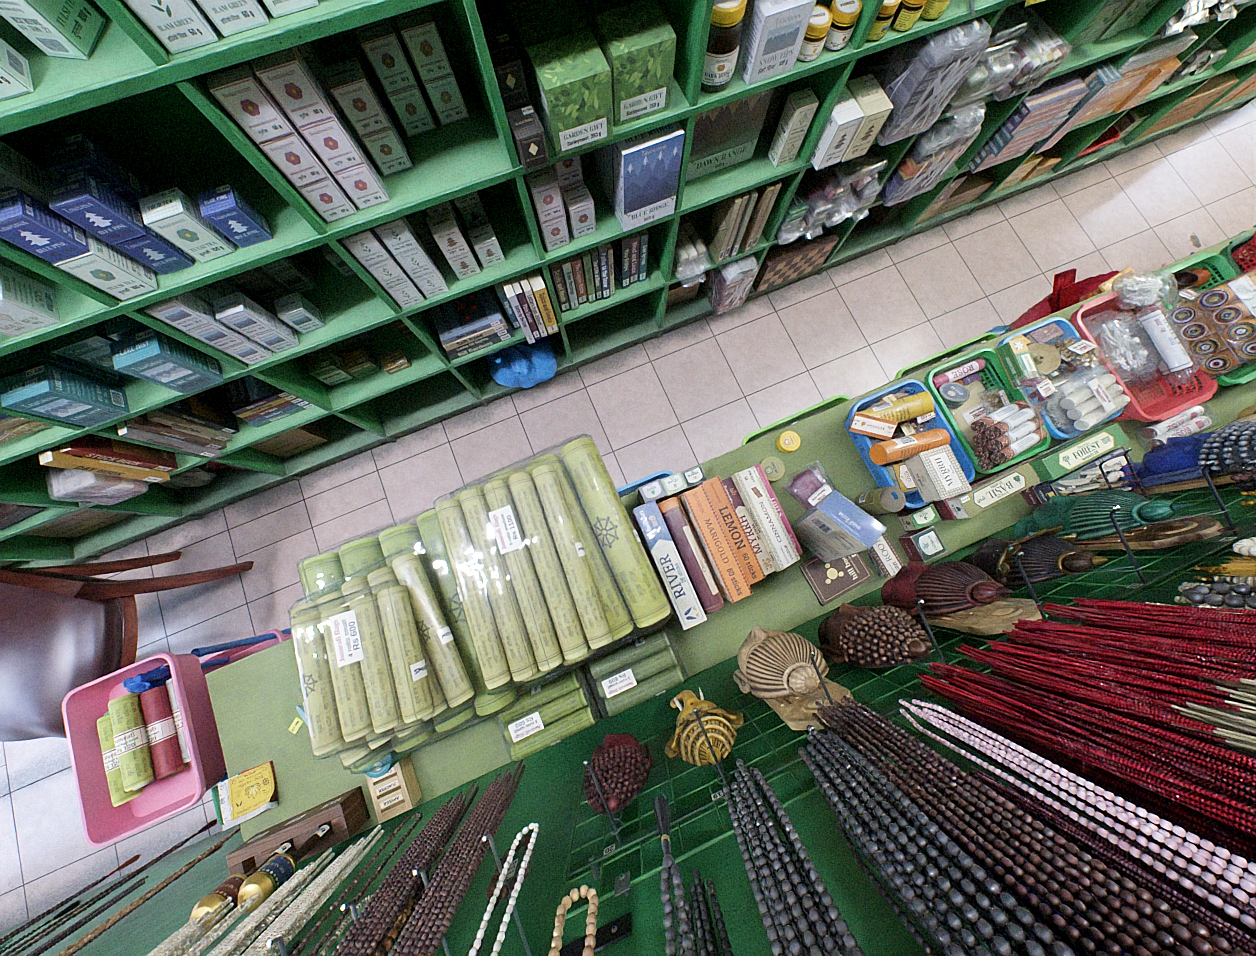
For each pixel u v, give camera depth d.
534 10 0.797
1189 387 1.099
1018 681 0.370
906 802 0.255
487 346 1.461
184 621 1.663
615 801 0.526
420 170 0.885
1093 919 0.184
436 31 0.761
